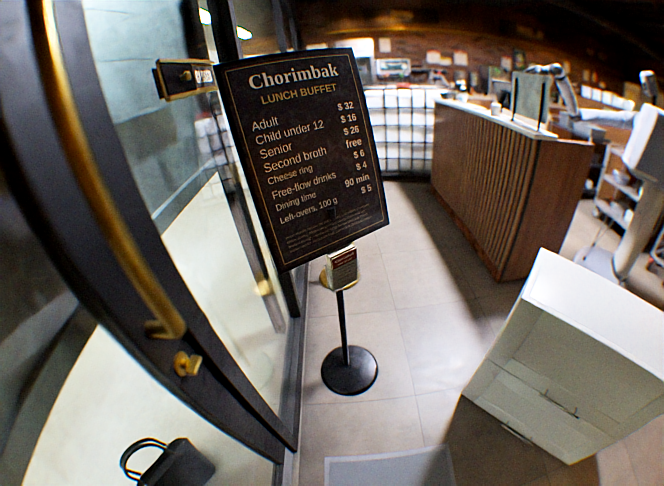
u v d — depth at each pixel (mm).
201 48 733
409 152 2978
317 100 701
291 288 1419
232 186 1121
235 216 1160
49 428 1012
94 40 318
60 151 199
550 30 3308
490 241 1706
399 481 838
